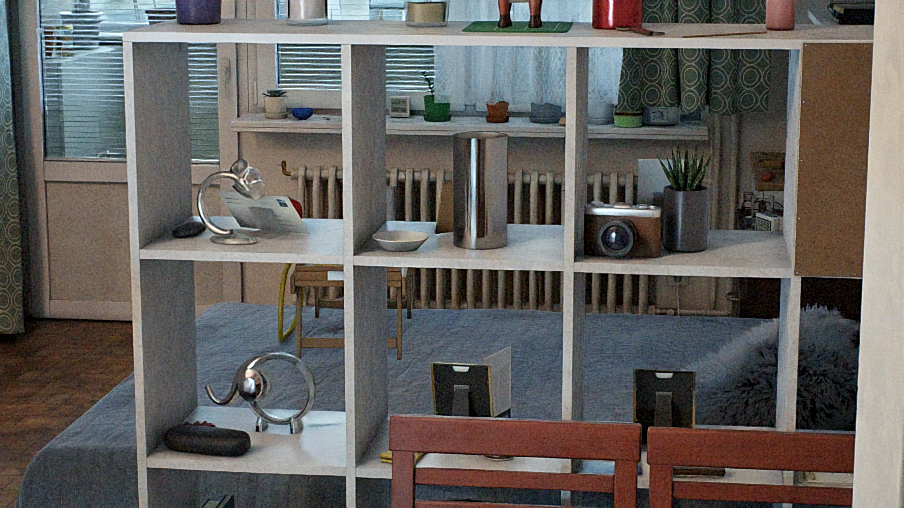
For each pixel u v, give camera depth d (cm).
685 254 306.4
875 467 123.5
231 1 721.7
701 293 711.7
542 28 306.9
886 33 120.1
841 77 287.7
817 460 279.6
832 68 287.6
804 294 546.5
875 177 123.0
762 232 326.2
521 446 287.0
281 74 727.7
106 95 738.8
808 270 294.3
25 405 632.7
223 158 734.7
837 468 279.3
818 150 290.4
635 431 284.4
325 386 462.9
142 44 307.9
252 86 729.6
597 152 706.3
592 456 285.6
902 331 114.5
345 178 301.9
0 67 695.3
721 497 282.8
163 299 324.1
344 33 298.9
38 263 753.9
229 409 346.3
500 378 332.1
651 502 283.6
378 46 323.2
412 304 715.3
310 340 489.8
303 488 398.3
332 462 314.3
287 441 326.2
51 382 662.3
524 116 717.4
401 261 303.5
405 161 717.0
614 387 461.1
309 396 328.9
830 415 385.2
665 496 283.3
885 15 120.3
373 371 327.0
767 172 619.3
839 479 304.0
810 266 294.1
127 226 749.2
